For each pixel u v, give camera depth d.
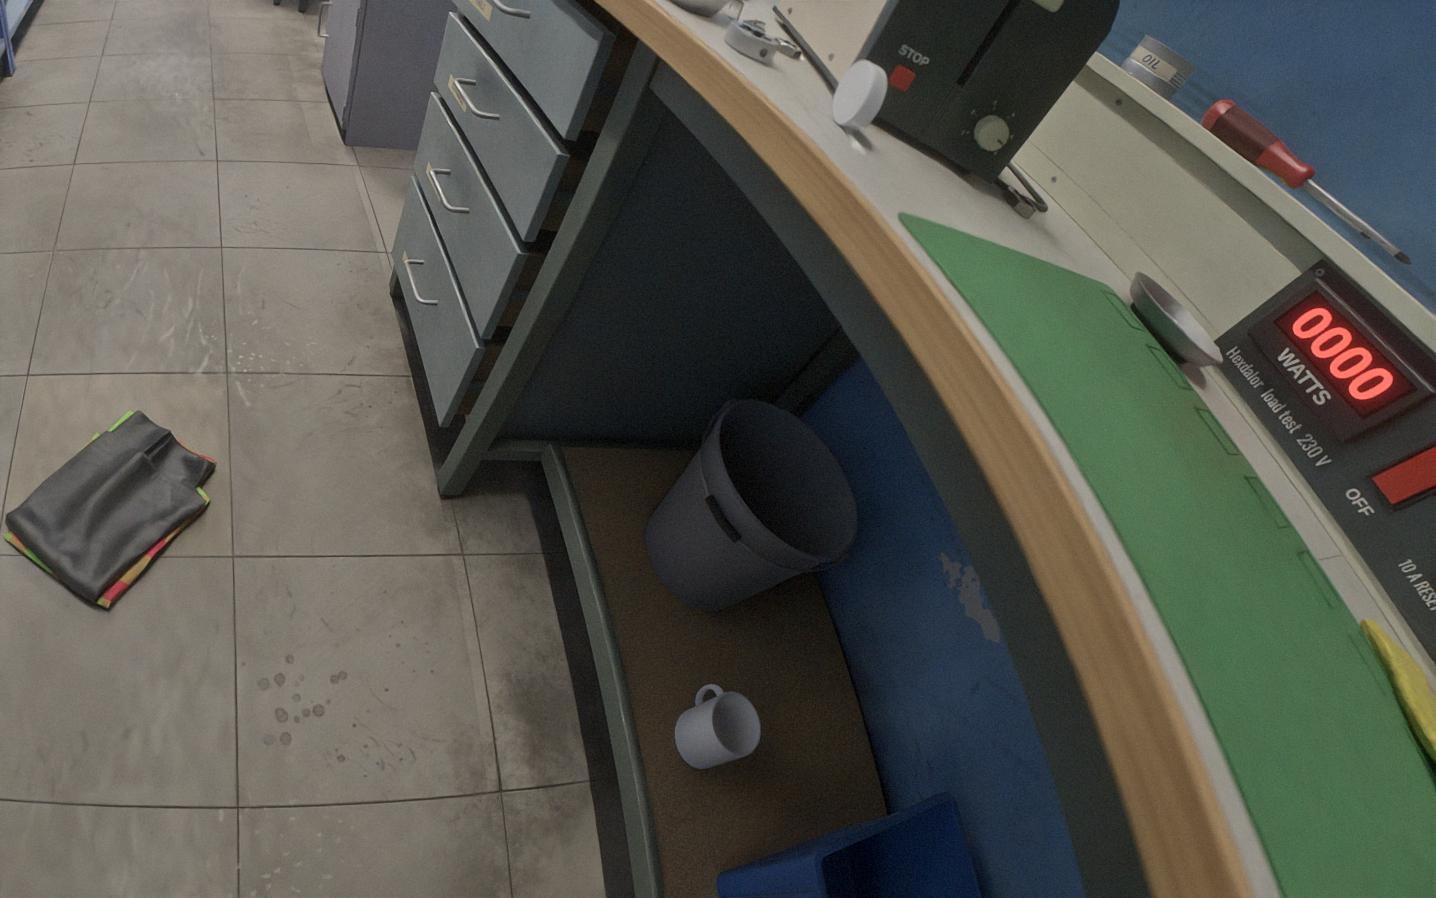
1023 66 0.228
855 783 0.681
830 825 0.656
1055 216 0.310
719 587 0.773
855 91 0.297
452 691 0.977
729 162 0.410
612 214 0.628
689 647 0.817
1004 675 0.503
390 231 1.562
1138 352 0.209
